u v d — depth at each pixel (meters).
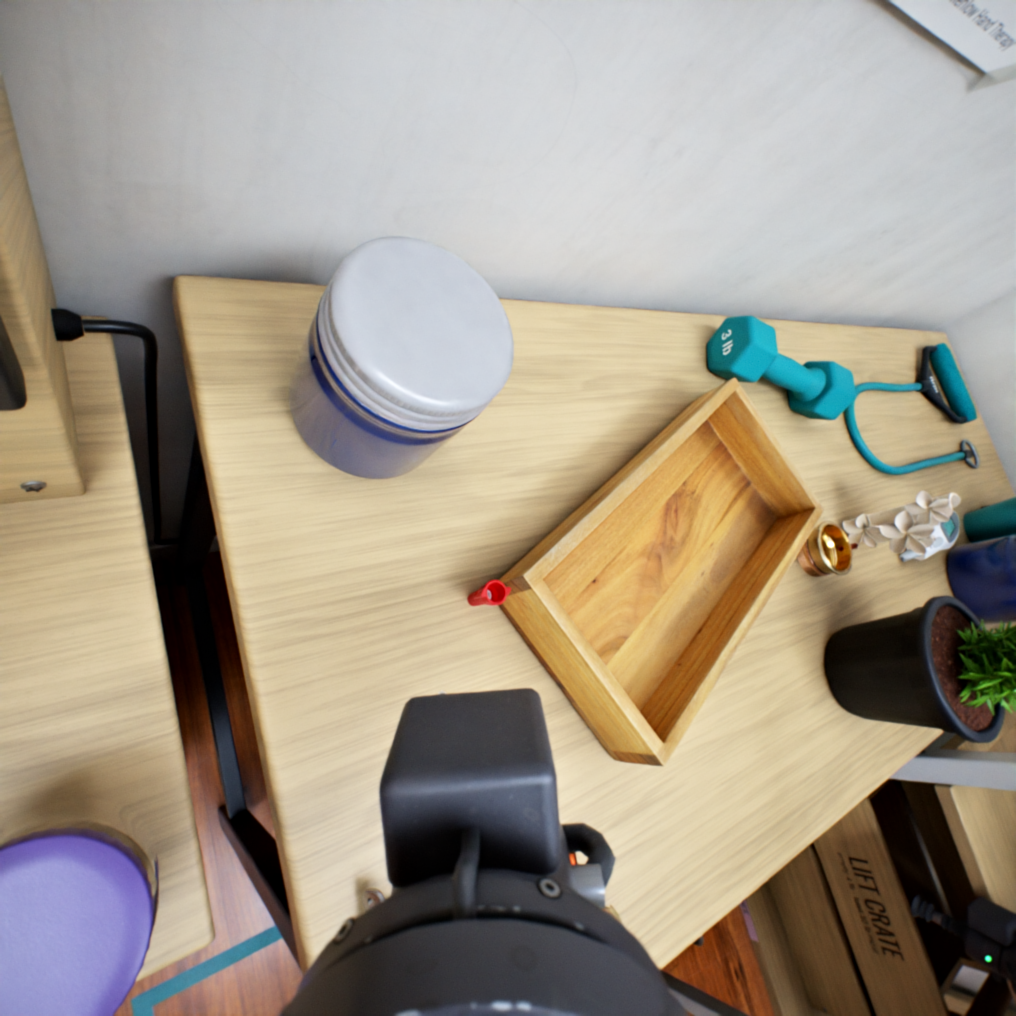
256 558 0.327
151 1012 0.873
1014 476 0.934
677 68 0.324
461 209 0.388
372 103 0.294
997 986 0.847
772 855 0.457
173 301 0.362
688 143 0.385
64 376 0.315
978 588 0.699
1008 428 0.932
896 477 0.737
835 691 0.544
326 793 0.312
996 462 0.920
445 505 0.397
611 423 0.503
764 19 0.308
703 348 0.603
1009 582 0.674
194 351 0.342
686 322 0.601
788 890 0.922
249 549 0.326
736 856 0.439
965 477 0.844
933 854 0.994
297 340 0.376
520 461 0.441
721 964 1.400
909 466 0.742
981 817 0.673
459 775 0.102
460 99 0.305
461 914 0.080
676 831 0.418
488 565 0.401
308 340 0.309
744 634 0.435
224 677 1.043
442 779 0.102
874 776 0.548
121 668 0.322
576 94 0.322
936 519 0.570
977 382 0.957
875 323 0.876
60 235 0.320
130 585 0.335
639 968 0.079
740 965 1.426
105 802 0.303
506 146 0.345
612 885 0.381
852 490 0.674
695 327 0.607
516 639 0.396
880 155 0.457
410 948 0.075
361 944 0.084
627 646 0.429
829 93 0.375
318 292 0.394
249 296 0.368
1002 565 0.681
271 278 0.403
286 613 0.327
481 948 0.074
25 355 0.199
